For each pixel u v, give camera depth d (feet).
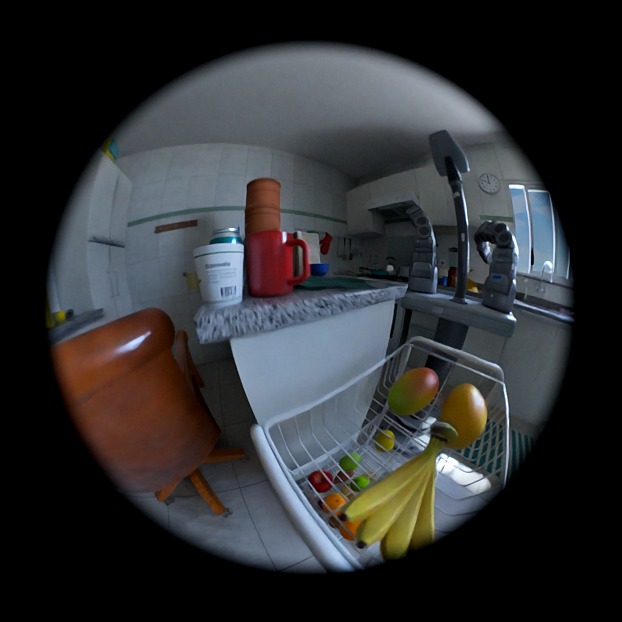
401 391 0.699
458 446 0.268
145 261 2.682
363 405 1.416
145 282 2.824
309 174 4.837
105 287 1.322
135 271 2.515
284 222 4.953
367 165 4.703
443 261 3.833
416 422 1.845
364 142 3.169
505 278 0.787
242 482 1.182
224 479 1.138
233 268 0.533
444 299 1.547
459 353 0.685
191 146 2.121
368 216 5.298
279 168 4.167
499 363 1.440
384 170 4.602
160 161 1.728
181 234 3.212
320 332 0.788
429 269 1.845
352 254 6.832
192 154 2.310
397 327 4.183
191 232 3.384
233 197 3.759
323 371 0.878
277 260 0.649
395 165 4.041
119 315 1.869
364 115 1.841
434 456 0.277
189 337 4.038
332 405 1.053
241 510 0.674
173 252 3.213
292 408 0.822
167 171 2.085
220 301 0.528
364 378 1.207
